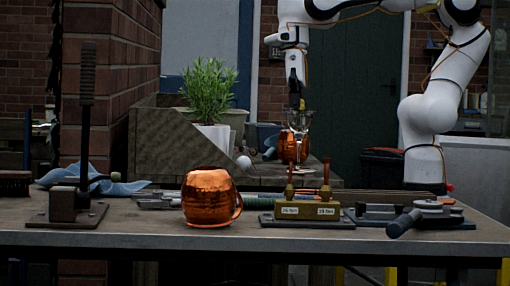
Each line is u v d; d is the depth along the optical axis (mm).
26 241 1670
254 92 8639
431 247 1715
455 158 4205
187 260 1739
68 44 2463
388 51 8697
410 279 4294
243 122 3540
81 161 1727
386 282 2687
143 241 1683
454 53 2838
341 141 8743
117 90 2726
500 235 1799
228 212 1762
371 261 1759
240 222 1841
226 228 1768
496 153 4159
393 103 8740
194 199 1744
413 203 1921
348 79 8696
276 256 1748
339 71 8685
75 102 2477
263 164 2937
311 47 8651
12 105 8532
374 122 8745
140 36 3732
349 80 8698
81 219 1750
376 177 8236
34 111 8548
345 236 1729
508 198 4159
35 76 8522
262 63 8635
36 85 8530
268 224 1795
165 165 2565
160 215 1889
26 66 8509
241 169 2578
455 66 2828
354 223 1845
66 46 2463
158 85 5683
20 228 1687
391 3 2855
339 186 2598
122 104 2927
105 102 2482
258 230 1759
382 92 8726
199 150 2567
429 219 1828
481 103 8298
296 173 2723
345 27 8654
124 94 2995
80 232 1675
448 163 4215
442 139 4373
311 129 8715
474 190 4194
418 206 1905
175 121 2556
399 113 2932
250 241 1694
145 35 4088
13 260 2715
